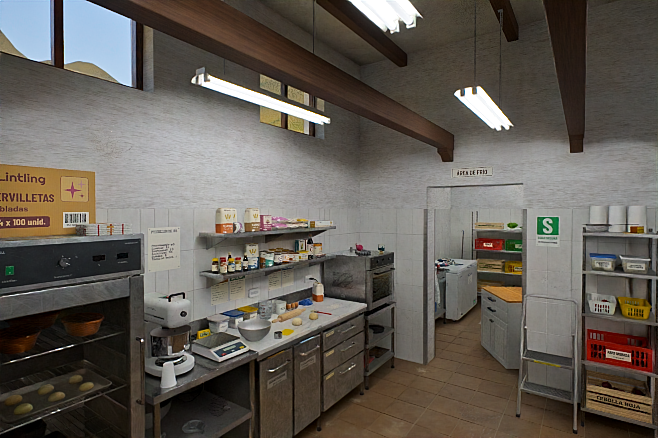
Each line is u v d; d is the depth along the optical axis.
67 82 2.077
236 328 2.884
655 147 3.155
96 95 2.201
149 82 2.520
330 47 4.228
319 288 3.707
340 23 3.688
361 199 4.799
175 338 2.059
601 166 3.368
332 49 4.262
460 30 3.832
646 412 2.926
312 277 3.975
